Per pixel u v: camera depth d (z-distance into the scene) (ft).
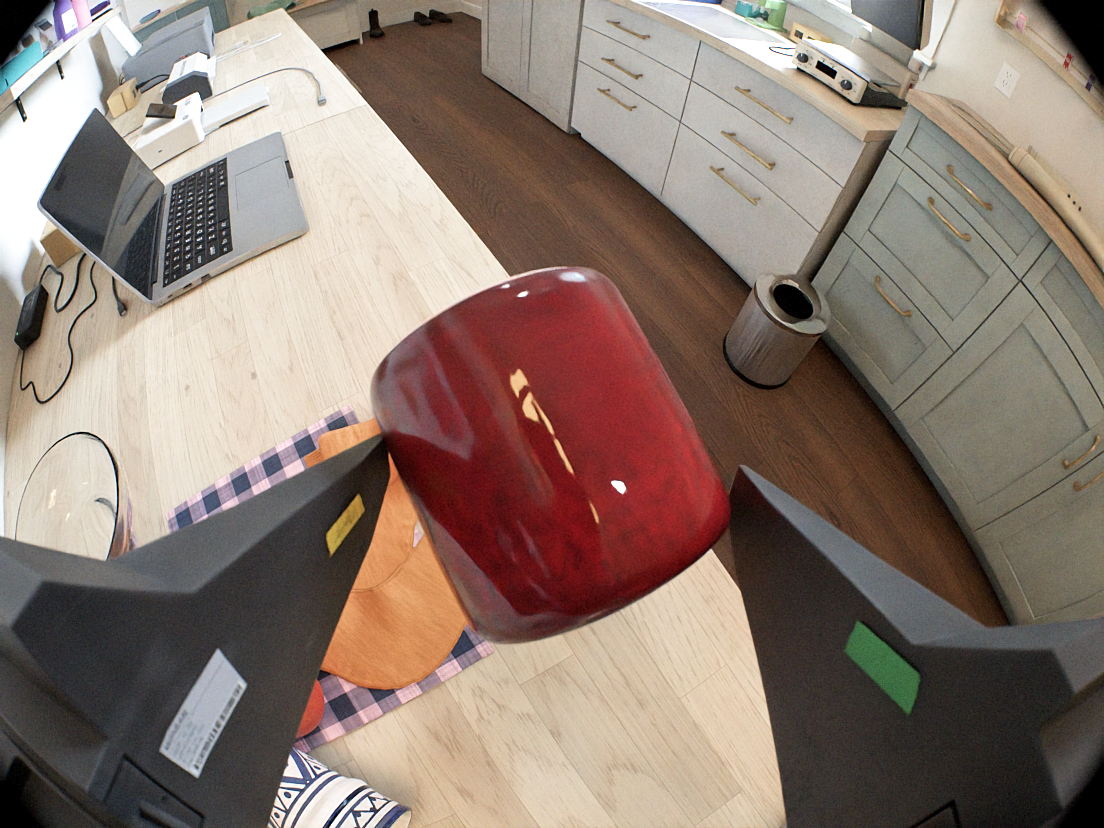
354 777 0.886
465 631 1.079
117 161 1.383
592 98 5.466
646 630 1.108
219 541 0.175
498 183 5.741
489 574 0.257
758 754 0.956
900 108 3.270
